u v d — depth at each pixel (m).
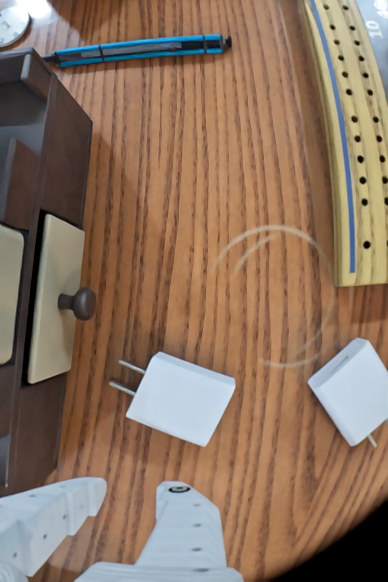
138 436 0.179
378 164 0.157
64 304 0.178
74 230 0.199
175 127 0.224
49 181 0.182
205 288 0.192
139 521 0.159
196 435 0.149
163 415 0.158
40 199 0.173
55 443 0.181
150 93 0.235
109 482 0.174
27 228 0.162
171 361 0.171
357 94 0.170
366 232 0.151
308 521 0.124
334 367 0.145
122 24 0.258
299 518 0.127
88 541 0.163
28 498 0.064
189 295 0.194
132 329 0.199
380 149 0.158
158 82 0.236
